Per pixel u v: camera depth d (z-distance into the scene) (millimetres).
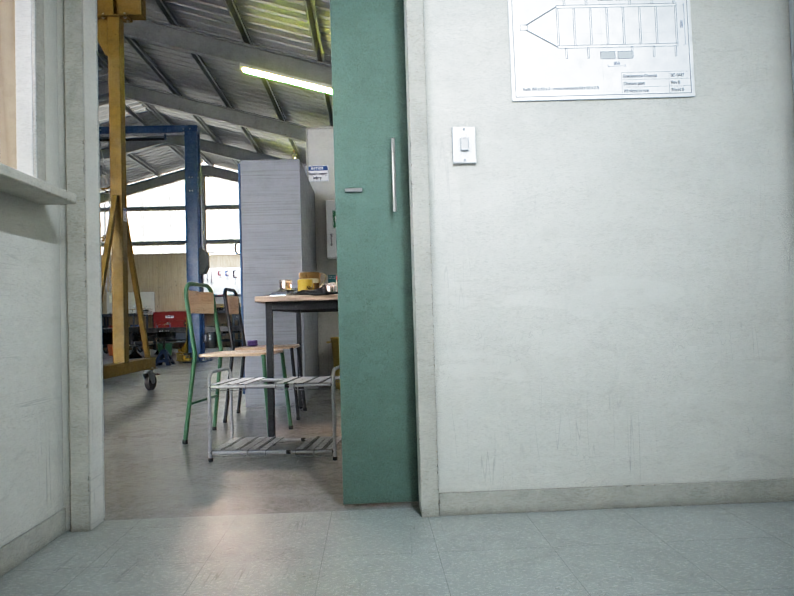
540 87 1990
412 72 1970
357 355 2065
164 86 10470
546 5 1999
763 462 1987
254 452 2774
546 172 1988
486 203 1978
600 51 2001
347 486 2051
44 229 1832
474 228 1974
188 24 7645
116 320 5235
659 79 2006
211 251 16375
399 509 2014
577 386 1971
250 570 1555
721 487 1972
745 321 1998
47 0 1887
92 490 1916
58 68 1938
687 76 2010
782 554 1557
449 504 1937
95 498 1935
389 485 2056
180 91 10542
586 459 1965
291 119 10642
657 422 1978
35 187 1601
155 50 8839
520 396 1963
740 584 1396
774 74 2027
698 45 2020
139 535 1839
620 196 1995
